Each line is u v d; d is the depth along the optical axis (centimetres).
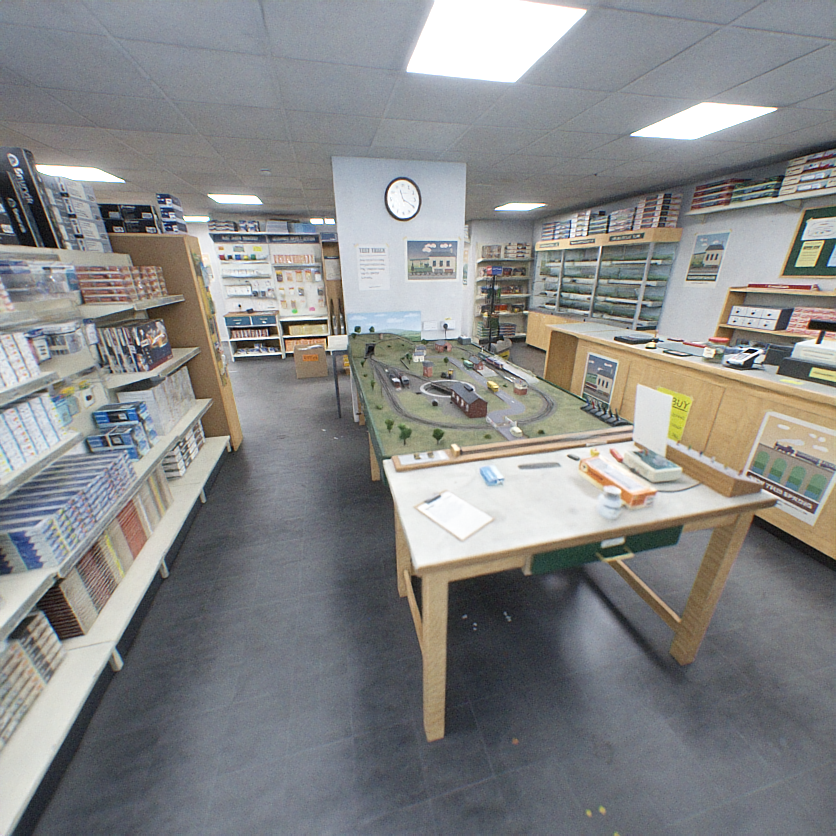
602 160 331.4
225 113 221.3
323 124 238.6
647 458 135.5
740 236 390.4
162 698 144.5
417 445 158.9
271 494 272.2
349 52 160.1
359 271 342.2
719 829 110.2
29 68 173.1
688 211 441.3
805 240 338.7
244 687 147.5
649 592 165.9
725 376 235.1
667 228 443.7
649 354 288.7
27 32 147.3
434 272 358.8
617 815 112.8
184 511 225.3
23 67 172.4
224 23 141.0
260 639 166.2
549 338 430.1
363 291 349.8
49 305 183.5
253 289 654.8
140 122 234.7
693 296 445.3
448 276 363.5
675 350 283.2
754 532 228.5
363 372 270.7
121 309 207.1
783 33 153.5
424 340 344.0
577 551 108.5
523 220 748.3
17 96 200.8
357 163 310.5
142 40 151.6
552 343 431.9
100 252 229.9
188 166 334.4
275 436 366.1
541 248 666.5
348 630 169.6
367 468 305.5
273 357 679.7
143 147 282.5
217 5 131.6
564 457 147.6
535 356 673.7
